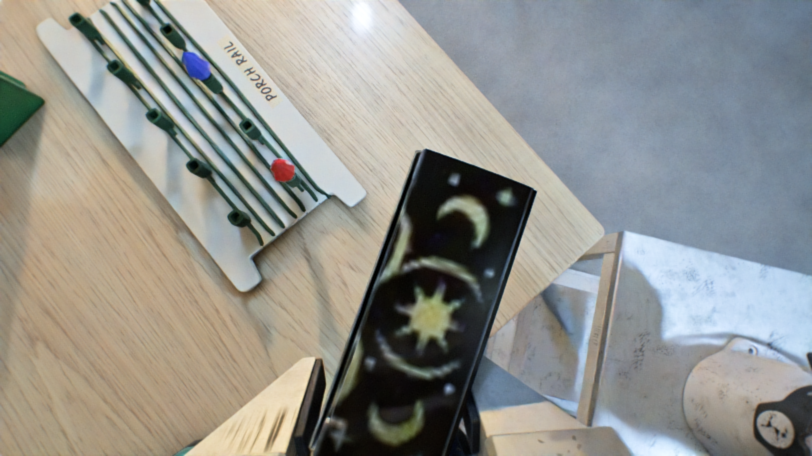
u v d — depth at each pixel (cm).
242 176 30.6
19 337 29.8
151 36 32.4
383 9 34.5
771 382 42.1
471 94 33.7
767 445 39.2
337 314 30.8
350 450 7.6
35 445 28.9
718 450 46.4
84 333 30.0
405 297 7.9
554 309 93.8
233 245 30.2
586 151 126.0
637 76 130.1
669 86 130.0
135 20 32.5
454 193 8.1
